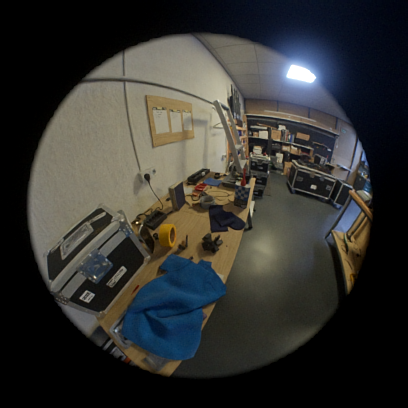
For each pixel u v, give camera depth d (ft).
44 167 0.619
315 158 8.128
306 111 7.358
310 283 2.562
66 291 0.436
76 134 0.931
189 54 1.881
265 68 3.239
